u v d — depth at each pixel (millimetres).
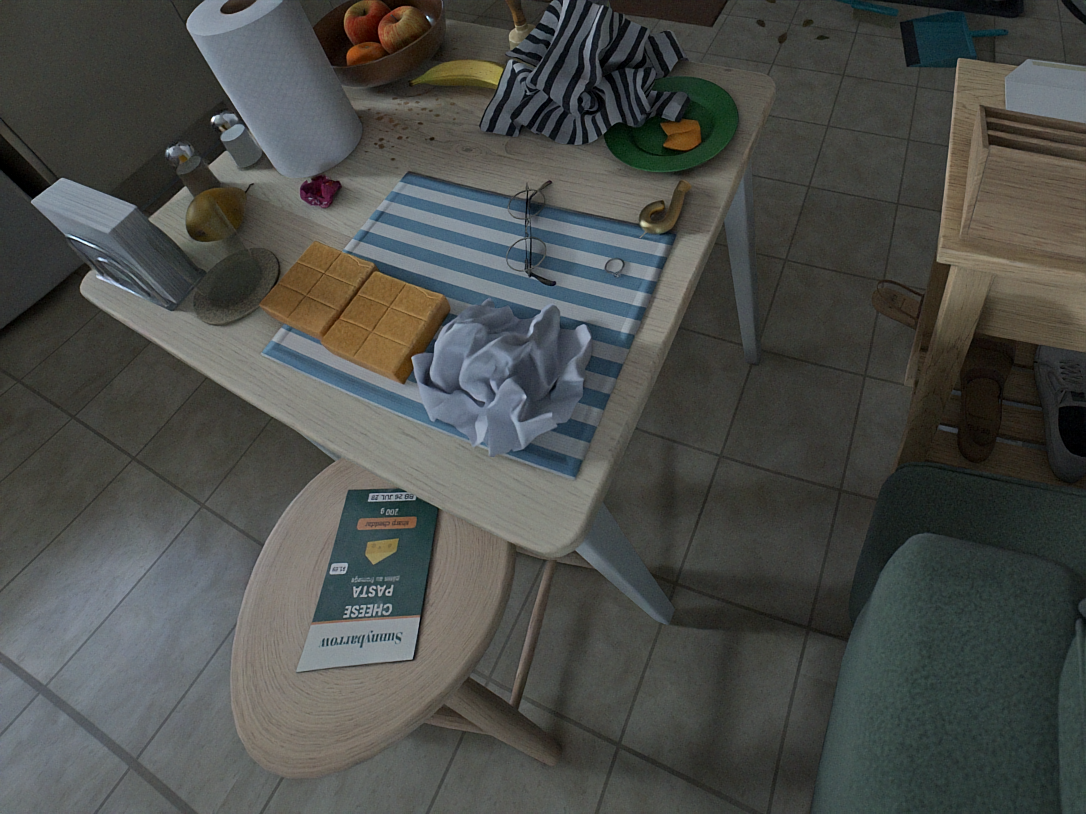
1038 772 293
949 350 683
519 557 968
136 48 1518
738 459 1109
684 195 714
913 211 1568
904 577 387
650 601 765
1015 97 739
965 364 1014
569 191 736
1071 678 319
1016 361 1022
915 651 344
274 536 633
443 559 627
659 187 737
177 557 937
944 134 1778
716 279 1439
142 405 1154
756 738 760
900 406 1176
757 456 1113
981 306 621
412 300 590
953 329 657
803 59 2085
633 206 715
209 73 1734
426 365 538
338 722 508
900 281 1409
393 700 520
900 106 1882
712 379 1243
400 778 734
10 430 1109
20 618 887
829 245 1501
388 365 533
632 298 617
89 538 961
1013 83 759
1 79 1226
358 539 636
